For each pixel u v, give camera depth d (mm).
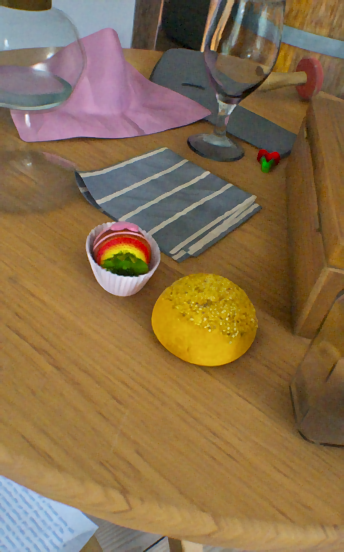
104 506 253
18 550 487
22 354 308
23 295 347
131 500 252
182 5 3395
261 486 271
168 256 413
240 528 253
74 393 294
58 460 260
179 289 335
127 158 531
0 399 282
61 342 321
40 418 277
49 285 360
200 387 315
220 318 318
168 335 320
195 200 482
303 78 763
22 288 352
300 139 529
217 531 252
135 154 541
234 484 269
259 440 293
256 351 348
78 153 519
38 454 261
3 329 321
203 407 303
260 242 454
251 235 461
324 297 339
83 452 266
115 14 892
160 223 440
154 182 494
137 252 356
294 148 552
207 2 3212
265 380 329
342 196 359
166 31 3592
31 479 257
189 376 320
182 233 434
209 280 342
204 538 254
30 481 257
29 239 396
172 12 3489
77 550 491
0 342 312
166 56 811
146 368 318
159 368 320
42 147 515
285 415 310
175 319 320
